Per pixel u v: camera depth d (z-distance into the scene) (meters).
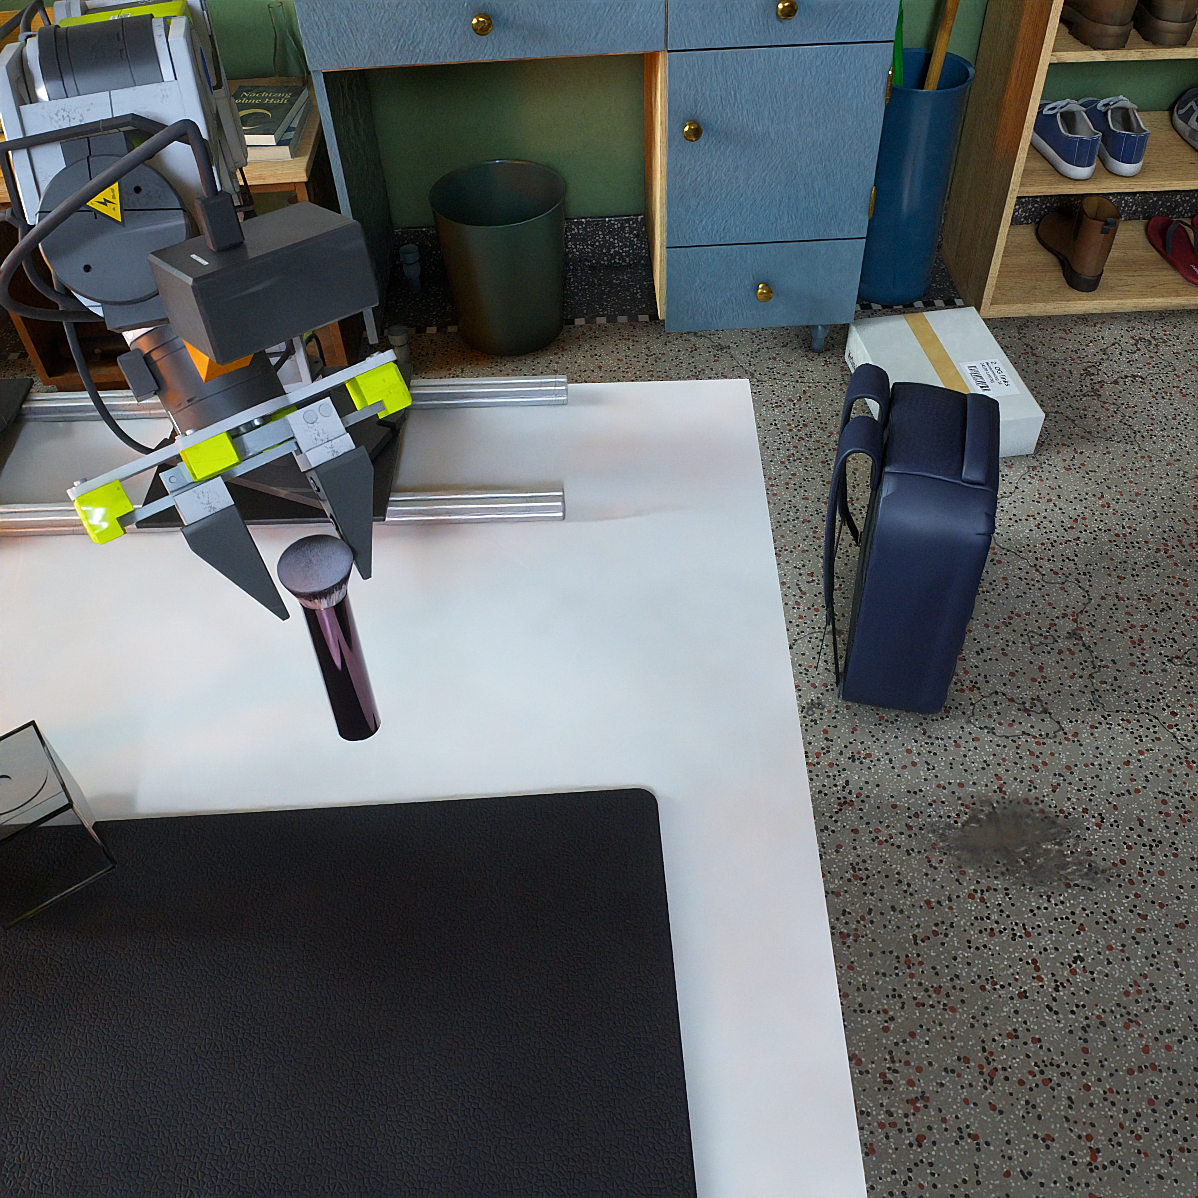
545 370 2.235
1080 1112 1.266
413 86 2.174
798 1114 0.615
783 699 0.806
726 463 0.977
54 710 0.821
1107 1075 1.292
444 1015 0.656
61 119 0.462
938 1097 1.284
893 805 1.546
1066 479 1.973
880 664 1.547
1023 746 1.603
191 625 0.873
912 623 1.482
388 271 2.295
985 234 2.186
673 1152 0.600
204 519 0.509
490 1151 0.604
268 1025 0.655
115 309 0.439
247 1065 0.639
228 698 0.823
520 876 0.715
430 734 0.796
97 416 1.046
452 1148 0.606
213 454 0.508
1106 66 2.197
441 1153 0.604
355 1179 0.596
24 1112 0.624
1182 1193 1.203
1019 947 1.402
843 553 1.870
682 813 0.746
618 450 0.994
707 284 2.060
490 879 0.714
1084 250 2.203
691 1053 0.640
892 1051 1.322
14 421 1.049
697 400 1.037
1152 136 2.183
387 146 2.261
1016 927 1.420
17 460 1.015
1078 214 2.201
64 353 2.184
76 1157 0.607
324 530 0.939
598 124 2.248
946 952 1.401
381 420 0.979
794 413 2.119
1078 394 2.130
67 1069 0.640
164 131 0.372
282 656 0.849
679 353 2.257
